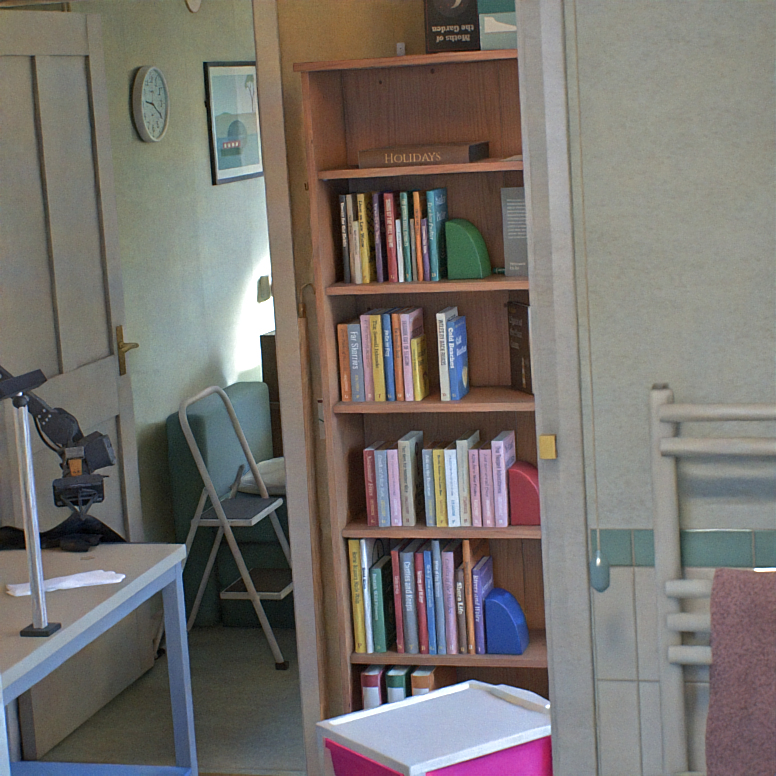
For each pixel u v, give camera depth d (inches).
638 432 93.56
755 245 90.56
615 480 94.27
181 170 257.61
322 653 183.39
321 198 167.46
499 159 167.70
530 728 146.62
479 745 143.57
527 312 167.46
